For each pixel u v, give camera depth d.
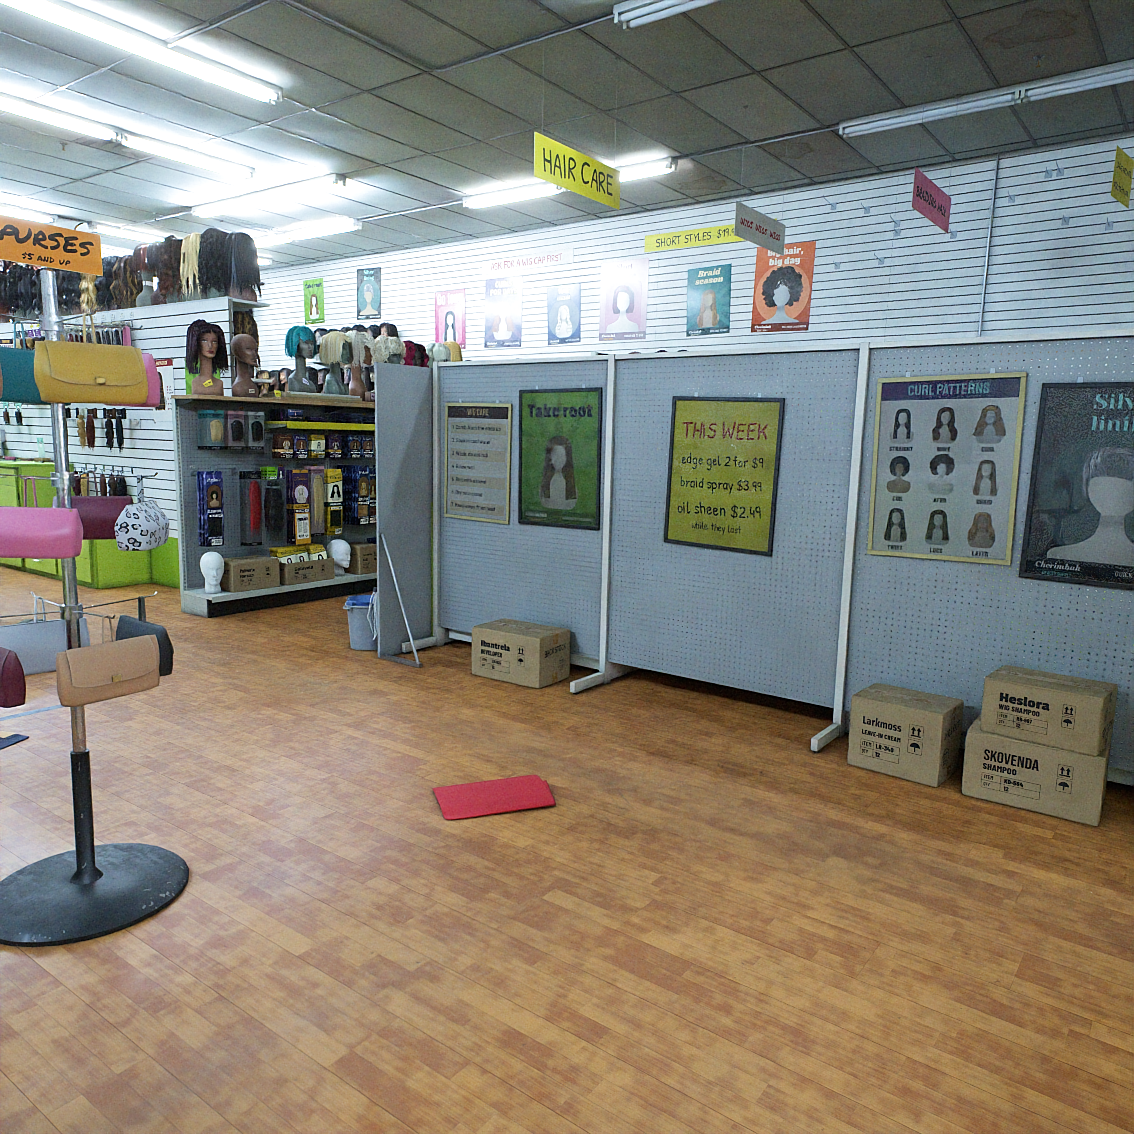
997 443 3.276
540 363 4.521
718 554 4.022
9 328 8.123
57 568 7.116
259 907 2.332
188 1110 1.648
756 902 2.408
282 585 6.257
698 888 2.474
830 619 3.736
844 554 3.669
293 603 6.353
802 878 2.546
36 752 3.401
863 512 3.603
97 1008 1.928
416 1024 1.887
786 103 6.321
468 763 3.363
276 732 3.665
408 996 1.978
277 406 6.405
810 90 6.077
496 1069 1.761
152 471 6.913
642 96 6.227
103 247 11.844
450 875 2.514
